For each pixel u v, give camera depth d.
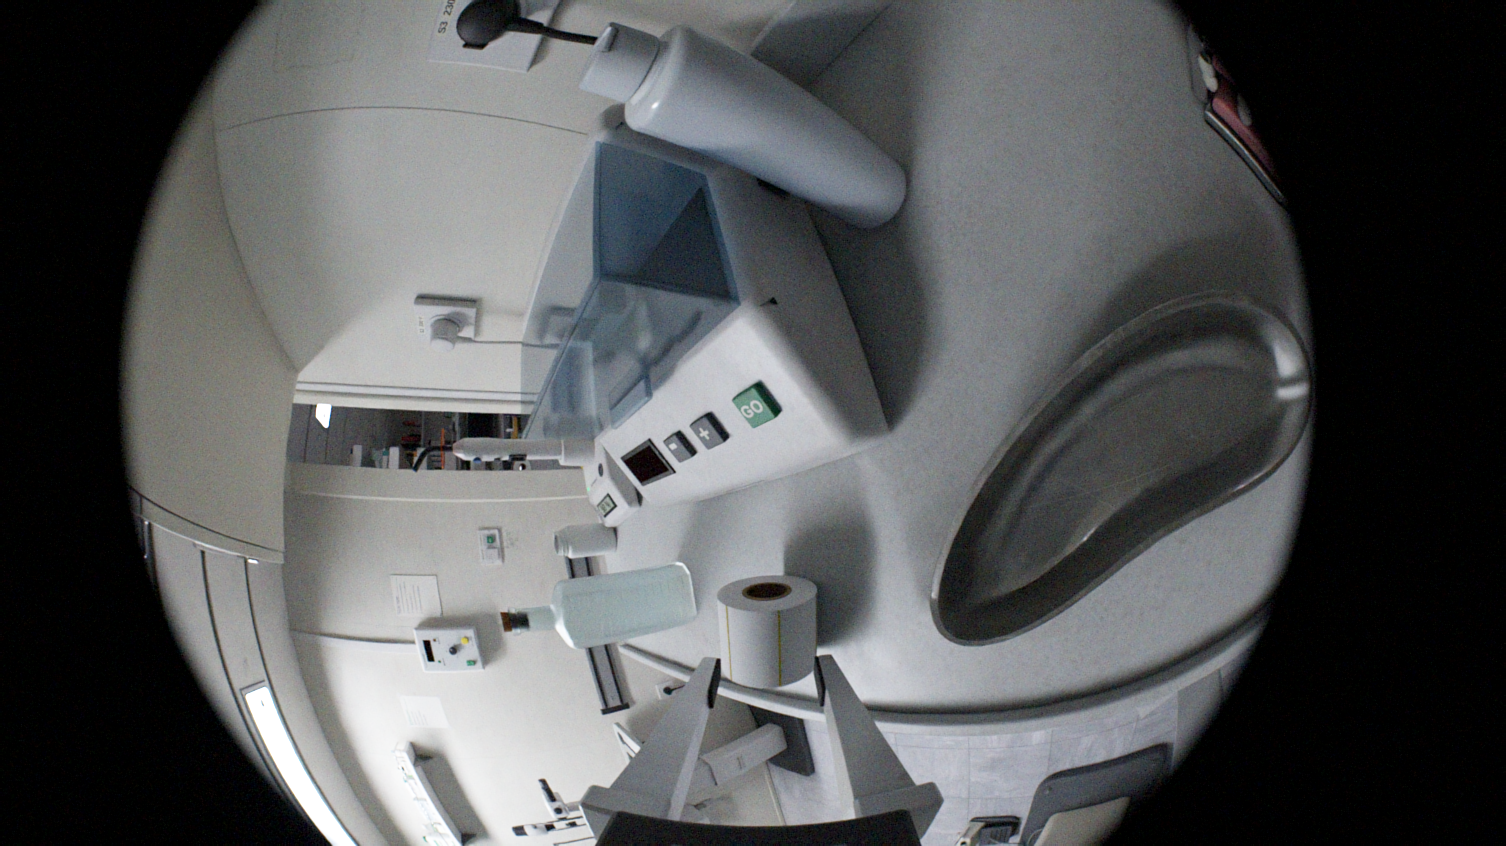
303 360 0.331
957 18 0.120
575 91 0.214
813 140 0.132
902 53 0.161
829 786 0.974
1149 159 0.058
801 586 0.213
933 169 0.161
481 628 1.091
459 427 3.271
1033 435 0.111
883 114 0.182
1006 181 0.128
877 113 0.186
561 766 0.908
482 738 0.816
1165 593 0.051
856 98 0.198
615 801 0.056
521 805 0.683
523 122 0.223
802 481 0.236
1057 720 0.066
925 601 0.156
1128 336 0.069
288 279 0.217
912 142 0.169
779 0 0.171
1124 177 0.074
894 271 0.187
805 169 0.143
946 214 0.158
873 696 0.166
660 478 0.270
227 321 0.138
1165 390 0.070
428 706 0.768
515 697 1.006
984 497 0.119
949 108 0.145
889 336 0.190
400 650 0.822
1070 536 0.101
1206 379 0.050
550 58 0.181
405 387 0.495
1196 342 0.054
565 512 1.536
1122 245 0.083
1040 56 0.088
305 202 0.167
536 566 1.352
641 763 0.078
